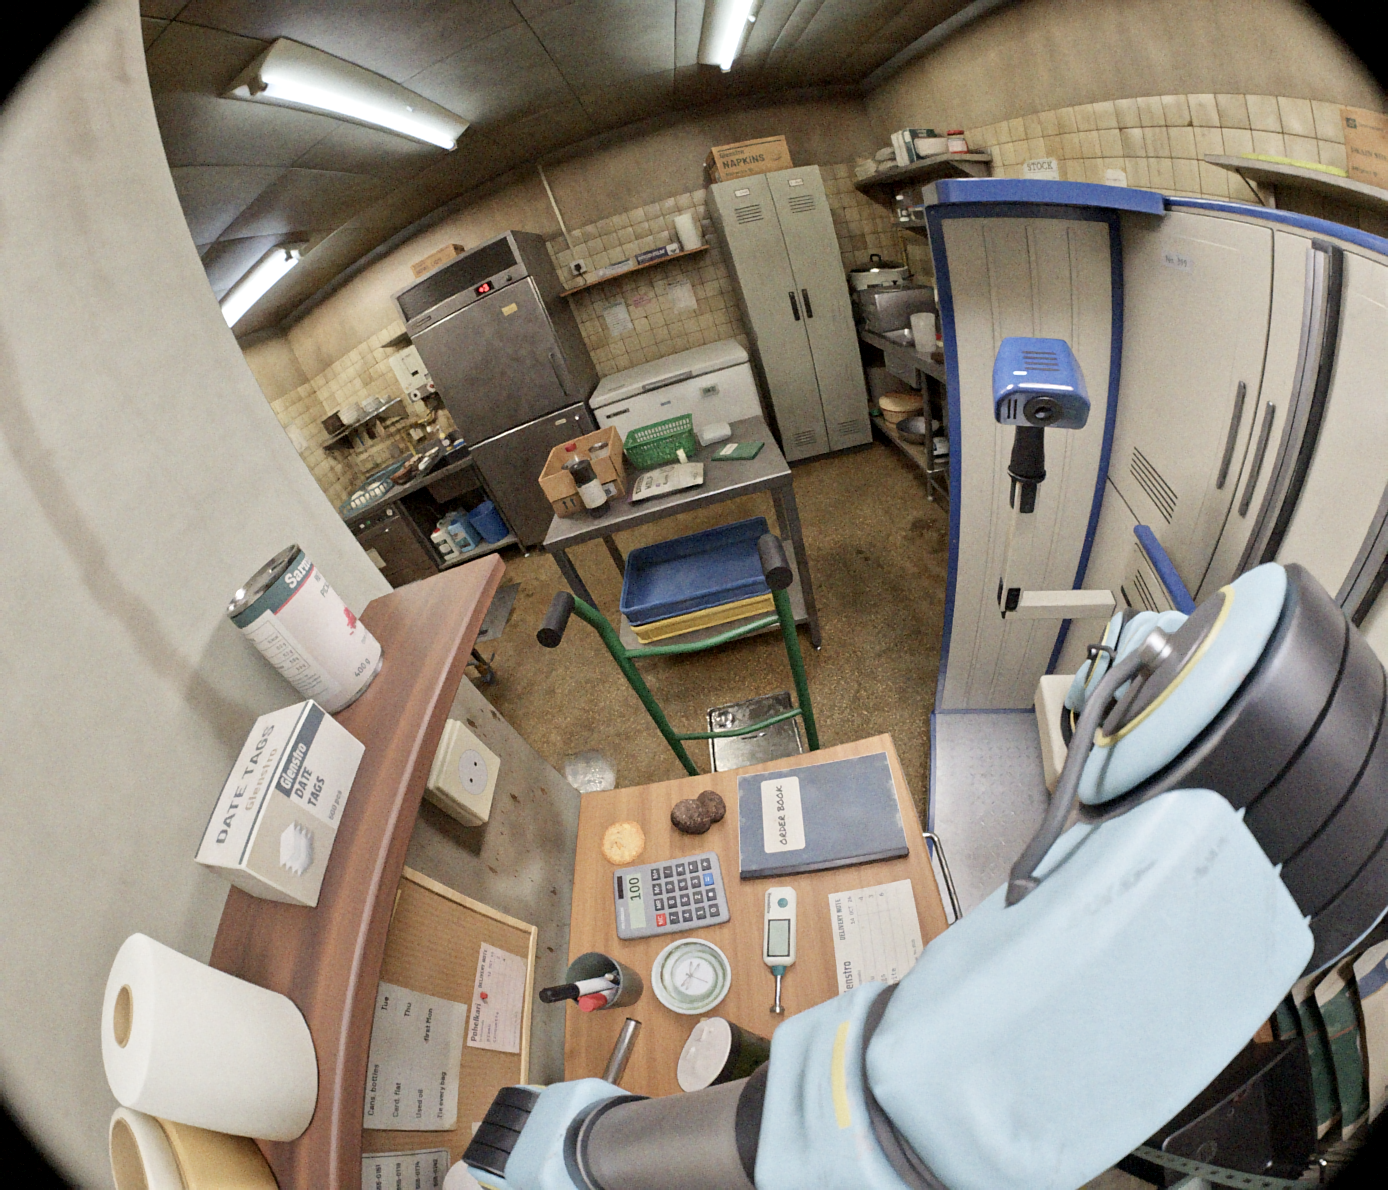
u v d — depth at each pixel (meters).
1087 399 0.323
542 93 1.138
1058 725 0.445
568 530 1.449
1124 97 0.441
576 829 0.701
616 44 0.903
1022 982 0.058
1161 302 0.359
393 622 0.359
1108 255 0.423
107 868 0.101
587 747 1.792
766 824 0.580
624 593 1.818
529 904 0.517
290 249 1.293
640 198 2.177
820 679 1.717
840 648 1.795
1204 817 0.054
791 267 2.131
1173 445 0.428
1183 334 0.336
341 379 2.675
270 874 0.149
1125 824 0.071
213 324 0.229
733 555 1.931
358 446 3.044
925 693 1.528
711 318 2.717
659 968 0.465
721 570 1.880
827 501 2.568
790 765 0.650
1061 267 0.473
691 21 0.829
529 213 2.168
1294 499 0.206
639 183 2.111
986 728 1.196
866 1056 0.072
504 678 2.250
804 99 1.736
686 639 1.790
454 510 3.266
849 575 2.080
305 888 0.165
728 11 0.752
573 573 1.522
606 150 1.948
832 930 0.463
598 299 2.590
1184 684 0.073
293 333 2.355
